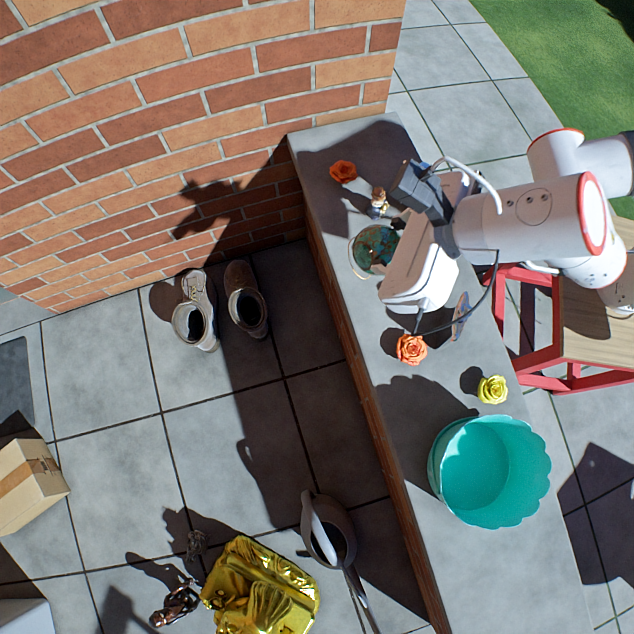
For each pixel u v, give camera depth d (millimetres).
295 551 1140
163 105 686
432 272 424
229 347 1312
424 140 1551
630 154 372
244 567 1021
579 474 1201
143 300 1353
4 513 1004
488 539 647
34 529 1126
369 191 831
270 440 1233
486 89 1650
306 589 1063
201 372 1288
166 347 1309
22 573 1081
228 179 976
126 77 596
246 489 1190
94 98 610
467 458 684
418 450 692
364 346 742
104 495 1171
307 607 984
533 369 932
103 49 529
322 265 1182
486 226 373
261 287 1369
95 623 1049
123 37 523
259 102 762
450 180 477
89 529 1137
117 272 1220
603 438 1234
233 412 1255
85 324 1327
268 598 904
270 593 922
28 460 1061
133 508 1163
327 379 1288
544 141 426
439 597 631
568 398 1273
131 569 1108
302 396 1272
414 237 474
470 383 724
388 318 757
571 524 1155
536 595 615
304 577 1080
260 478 1201
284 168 1006
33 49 476
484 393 699
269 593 920
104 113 650
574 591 614
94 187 825
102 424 1234
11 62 478
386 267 499
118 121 681
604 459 1213
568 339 780
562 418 1254
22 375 1267
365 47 694
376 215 803
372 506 1181
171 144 793
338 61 713
